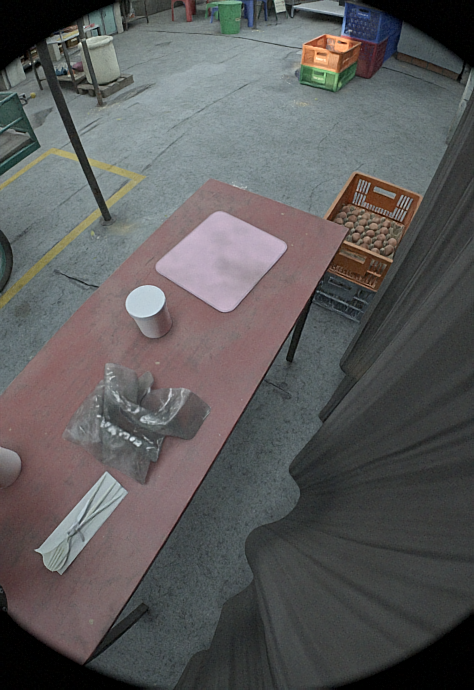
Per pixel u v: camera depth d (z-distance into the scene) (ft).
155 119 8.305
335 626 0.426
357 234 4.218
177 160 7.205
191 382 1.911
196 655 2.554
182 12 16.053
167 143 7.612
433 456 0.943
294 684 0.404
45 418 1.807
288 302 2.192
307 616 0.526
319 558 0.976
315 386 4.442
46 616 1.297
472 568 0.450
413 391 0.917
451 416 0.828
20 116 4.068
